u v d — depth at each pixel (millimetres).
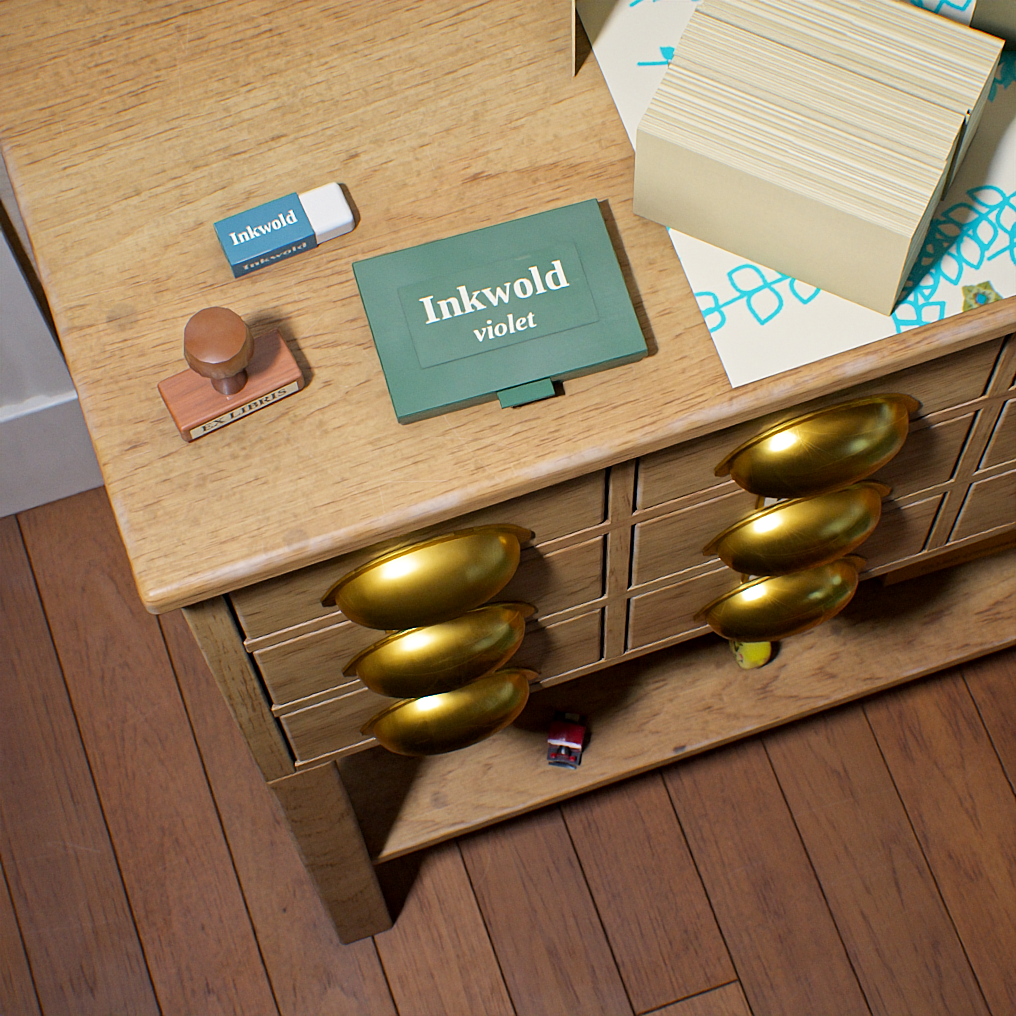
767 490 1148
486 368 1042
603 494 1138
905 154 1008
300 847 1529
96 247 1084
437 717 1323
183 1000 1820
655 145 1020
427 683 1227
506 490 1045
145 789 1879
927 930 1829
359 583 1119
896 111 1016
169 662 1916
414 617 1125
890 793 1867
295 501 1039
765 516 1240
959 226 1079
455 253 1062
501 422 1050
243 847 1861
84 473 1937
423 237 1083
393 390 1039
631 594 1289
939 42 1028
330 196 1077
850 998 1812
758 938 1829
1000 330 1072
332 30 1122
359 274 1059
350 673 1243
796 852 1852
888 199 1001
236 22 1125
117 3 1129
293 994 1820
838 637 1706
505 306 1052
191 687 1908
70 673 1914
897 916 1833
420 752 1338
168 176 1097
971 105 1016
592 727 1685
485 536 1123
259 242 1069
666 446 1062
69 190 1095
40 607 1934
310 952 1831
